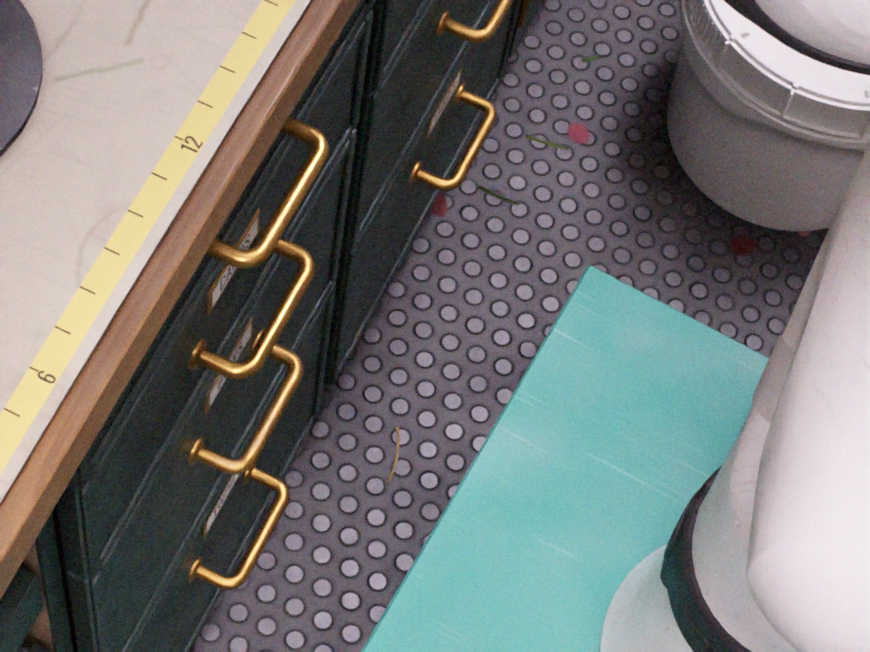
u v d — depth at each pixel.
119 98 1.093
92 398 1.010
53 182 1.065
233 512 1.714
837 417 0.683
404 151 1.736
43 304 1.031
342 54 1.340
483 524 1.077
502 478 1.090
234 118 1.095
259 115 1.097
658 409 1.120
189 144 1.084
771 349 2.109
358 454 2.005
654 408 1.120
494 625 1.052
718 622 0.914
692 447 1.111
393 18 1.463
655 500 1.094
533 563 1.070
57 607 1.337
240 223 1.273
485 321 2.088
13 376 1.011
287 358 1.494
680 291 2.129
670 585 0.949
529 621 1.055
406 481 1.997
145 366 1.212
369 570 1.950
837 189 2.098
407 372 2.052
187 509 1.521
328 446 2.005
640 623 1.008
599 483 1.095
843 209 0.785
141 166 1.075
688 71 2.100
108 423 1.188
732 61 1.965
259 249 1.201
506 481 1.090
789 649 0.890
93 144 1.078
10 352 1.017
